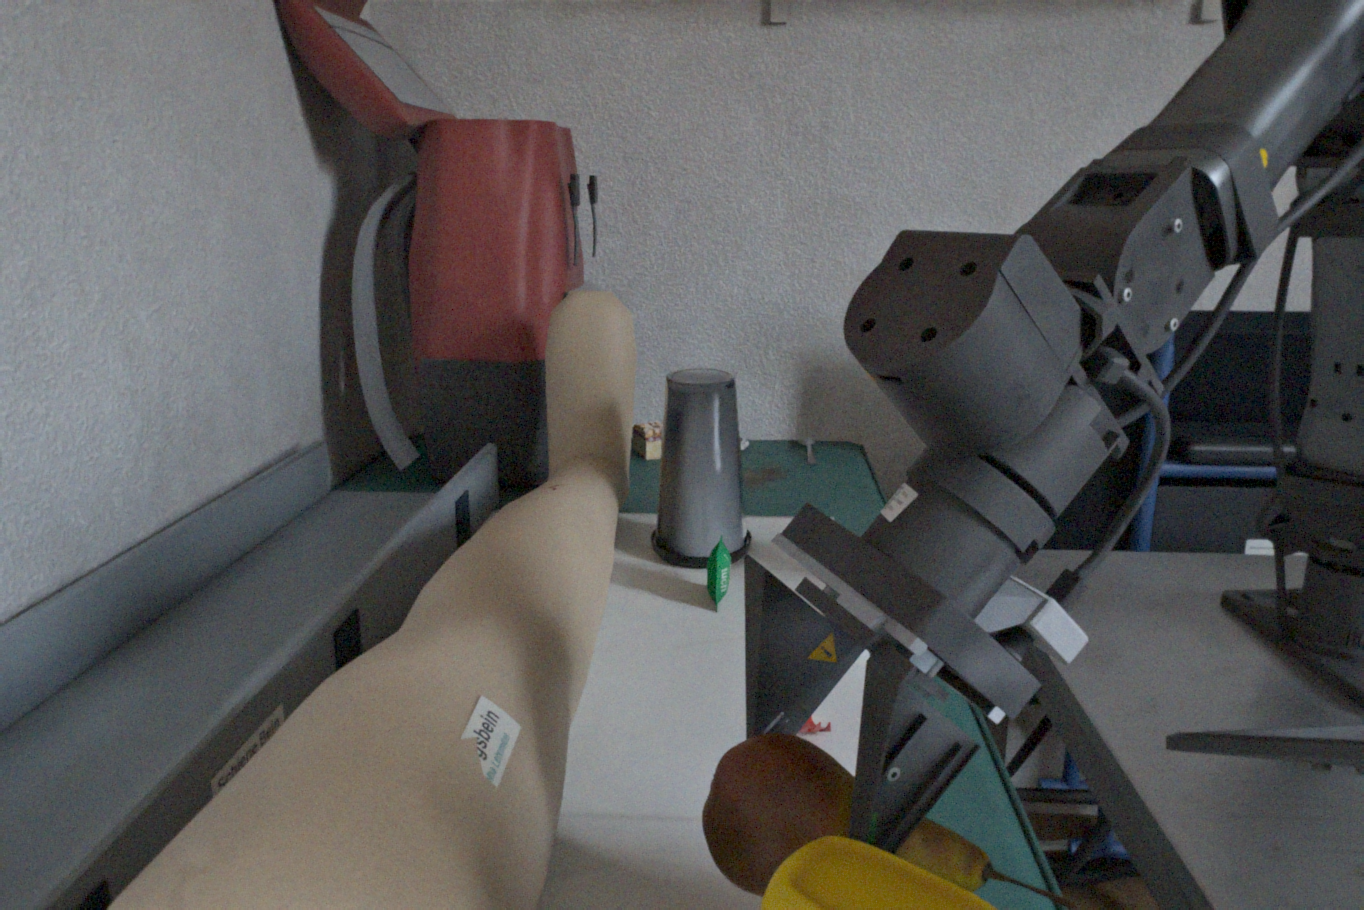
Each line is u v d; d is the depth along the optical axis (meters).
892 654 0.363
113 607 0.726
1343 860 0.484
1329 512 0.645
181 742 0.605
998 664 0.382
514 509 0.738
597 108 1.319
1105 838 1.253
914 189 1.320
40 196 0.704
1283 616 0.695
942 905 0.277
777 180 1.328
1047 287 0.363
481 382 1.106
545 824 0.429
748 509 1.091
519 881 0.376
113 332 0.788
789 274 1.357
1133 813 0.552
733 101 1.306
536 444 1.134
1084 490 1.184
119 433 0.798
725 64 1.296
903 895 0.281
